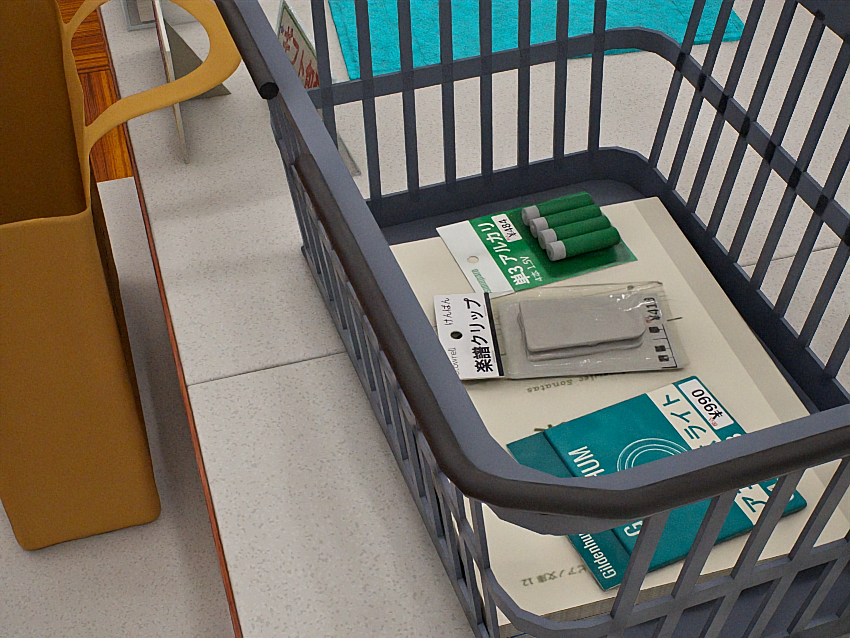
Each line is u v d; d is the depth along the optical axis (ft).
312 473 2.346
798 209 2.940
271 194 2.988
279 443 2.402
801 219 2.912
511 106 3.267
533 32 3.520
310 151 1.782
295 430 2.427
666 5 3.630
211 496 2.312
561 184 2.977
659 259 2.672
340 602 2.135
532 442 2.273
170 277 2.764
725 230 2.882
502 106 3.267
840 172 2.280
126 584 3.169
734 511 2.145
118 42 3.508
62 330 2.767
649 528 1.463
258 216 2.925
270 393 2.500
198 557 3.229
